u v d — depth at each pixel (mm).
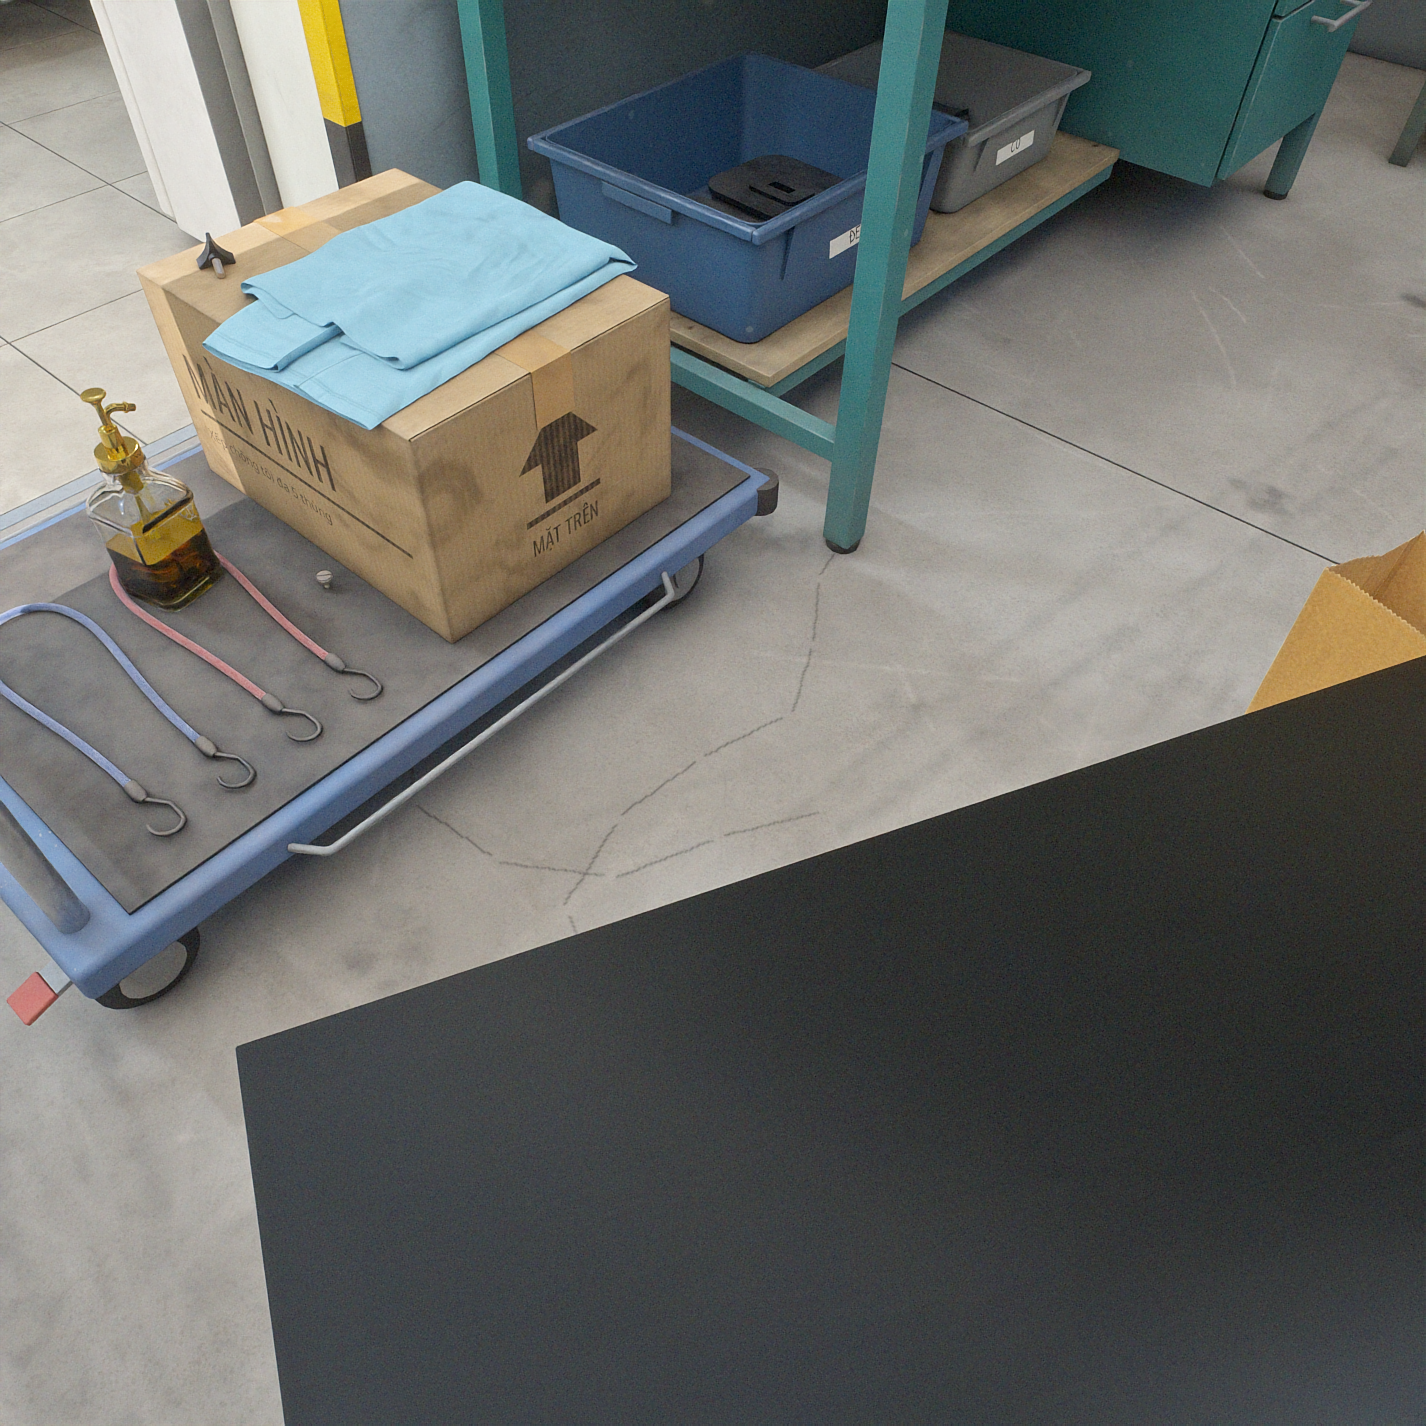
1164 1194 416
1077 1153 425
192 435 1627
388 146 1435
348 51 1332
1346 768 551
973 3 1950
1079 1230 407
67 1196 930
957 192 1721
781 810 1203
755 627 1386
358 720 1045
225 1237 911
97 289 1894
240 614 1135
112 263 1953
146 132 1864
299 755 1017
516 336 1039
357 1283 391
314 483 1112
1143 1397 372
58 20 2730
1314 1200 415
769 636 1376
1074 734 1281
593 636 1371
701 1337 382
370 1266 395
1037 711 1303
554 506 1121
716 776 1232
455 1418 365
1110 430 1675
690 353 1795
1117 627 1397
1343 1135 431
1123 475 1603
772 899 496
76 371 1731
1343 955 483
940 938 485
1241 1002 467
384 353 1000
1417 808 536
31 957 1073
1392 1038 458
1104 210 2153
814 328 1520
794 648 1363
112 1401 835
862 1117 433
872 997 466
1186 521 1537
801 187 1660
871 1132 429
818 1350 380
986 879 505
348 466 1037
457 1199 410
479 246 1115
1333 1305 392
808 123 1718
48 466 1574
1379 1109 438
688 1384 373
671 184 1728
